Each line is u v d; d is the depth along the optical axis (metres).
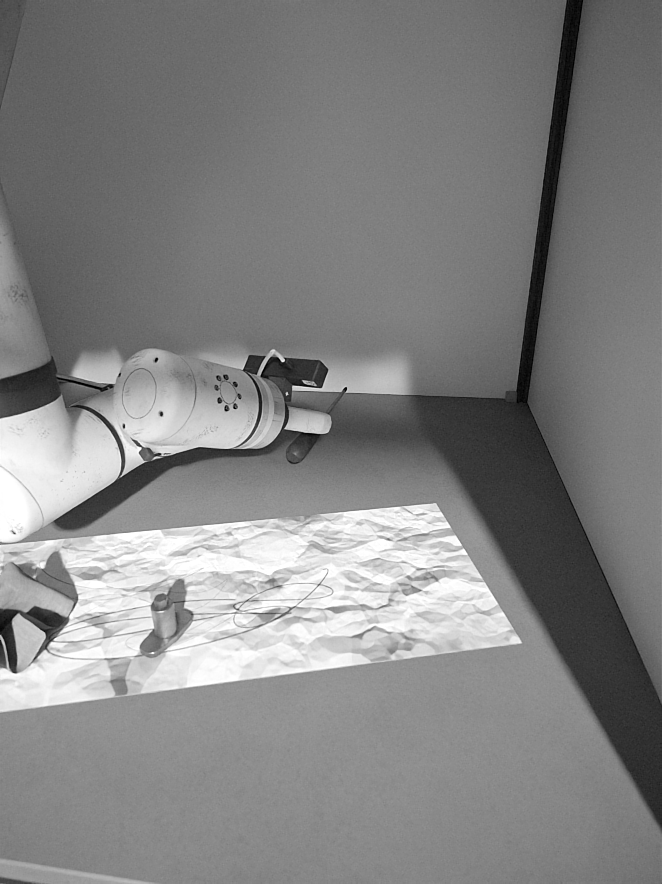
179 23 0.956
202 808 0.417
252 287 1.122
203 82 0.987
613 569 0.620
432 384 1.151
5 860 0.388
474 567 0.663
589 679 0.517
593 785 0.429
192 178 1.054
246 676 0.525
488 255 1.036
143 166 1.058
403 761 0.448
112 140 1.047
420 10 0.902
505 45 0.905
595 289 0.728
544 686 0.511
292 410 0.775
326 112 0.979
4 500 0.543
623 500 0.601
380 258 1.065
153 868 0.382
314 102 0.976
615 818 0.407
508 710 0.489
